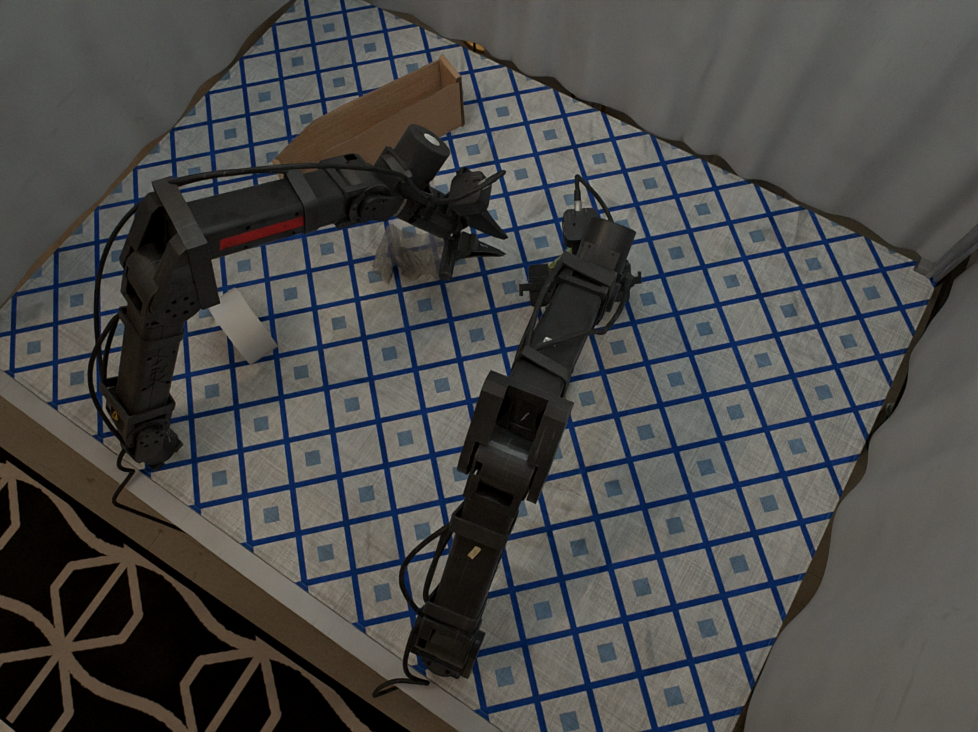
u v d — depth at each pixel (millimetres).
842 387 1062
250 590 1849
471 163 1233
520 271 1151
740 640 936
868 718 626
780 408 1053
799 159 1126
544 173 1221
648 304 1123
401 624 957
